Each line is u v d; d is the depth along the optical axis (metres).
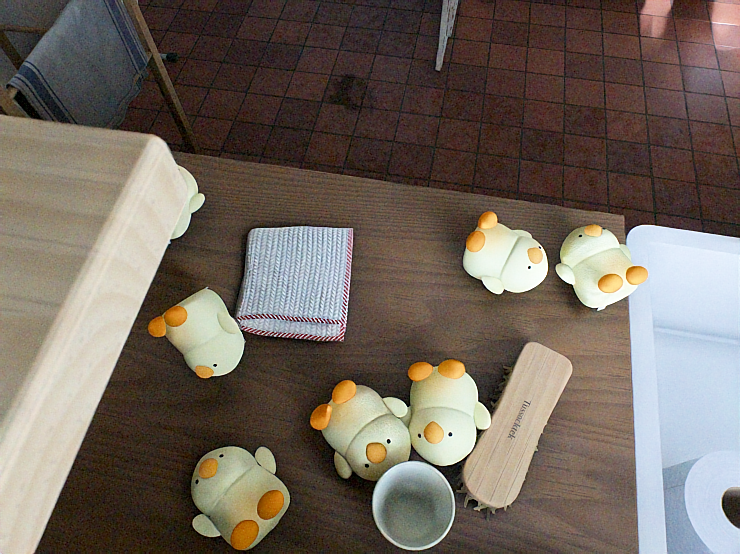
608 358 0.628
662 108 2.081
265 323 0.641
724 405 0.852
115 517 0.553
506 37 2.301
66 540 0.543
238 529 0.472
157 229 0.121
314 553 0.534
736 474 0.587
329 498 0.559
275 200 0.750
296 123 2.074
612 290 0.587
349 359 0.633
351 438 0.521
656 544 0.540
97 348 0.105
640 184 1.901
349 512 0.552
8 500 0.087
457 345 0.639
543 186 1.903
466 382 0.550
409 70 2.211
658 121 2.047
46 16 2.069
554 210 0.733
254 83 2.188
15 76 1.119
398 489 0.548
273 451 0.583
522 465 0.526
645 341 0.648
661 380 0.874
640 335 0.652
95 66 1.346
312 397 0.612
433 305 0.666
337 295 0.655
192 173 0.776
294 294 0.658
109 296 0.106
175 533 0.545
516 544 0.534
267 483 0.506
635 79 2.162
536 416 0.549
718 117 2.053
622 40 2.280
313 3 2.440
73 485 0.569
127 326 0.115
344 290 0.657
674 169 1.931
